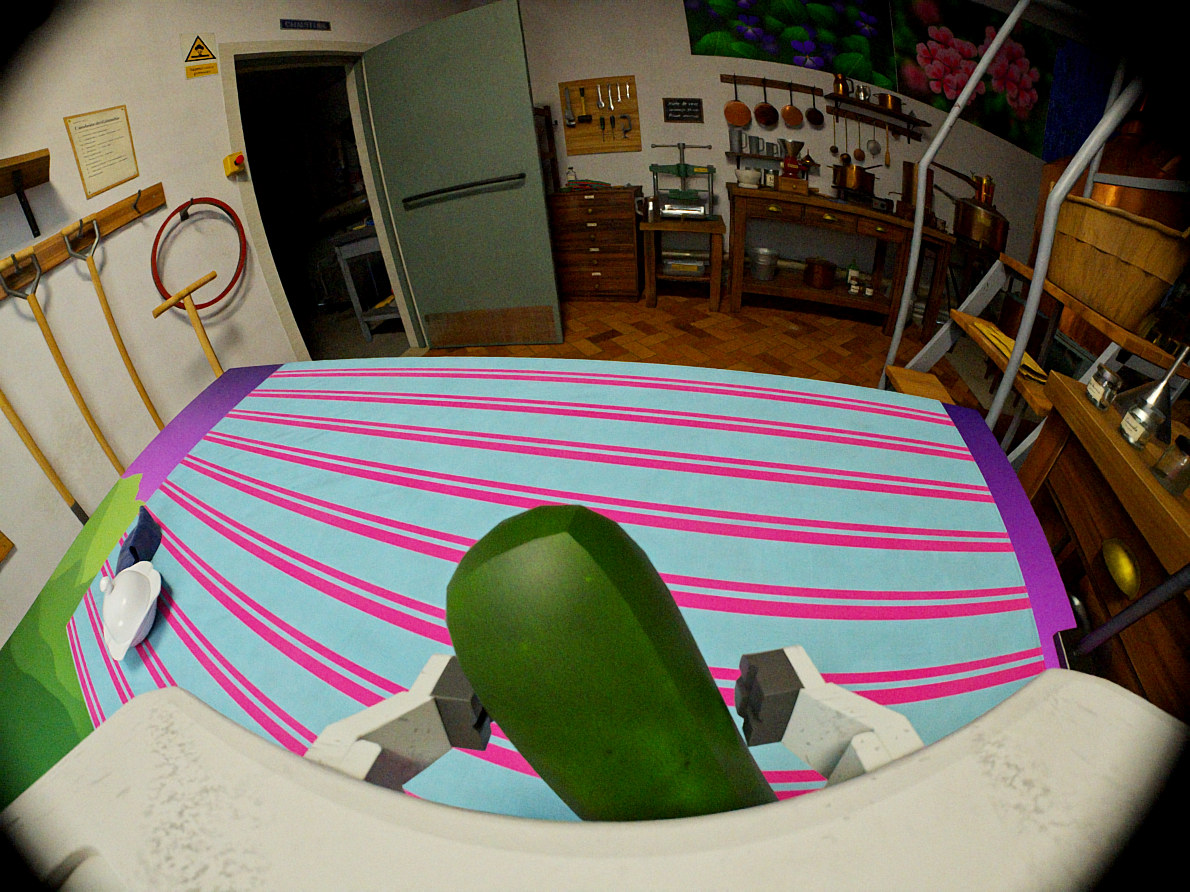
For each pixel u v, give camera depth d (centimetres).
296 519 42.8
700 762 5.8
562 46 198.5
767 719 6.4
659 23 167.8
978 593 23.5
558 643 5.7
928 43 86.4
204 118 66.6
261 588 34.8
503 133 158.8
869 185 171.9
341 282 352.6
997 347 61.4
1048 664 13.6
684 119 221.3
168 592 33.3
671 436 47.3
